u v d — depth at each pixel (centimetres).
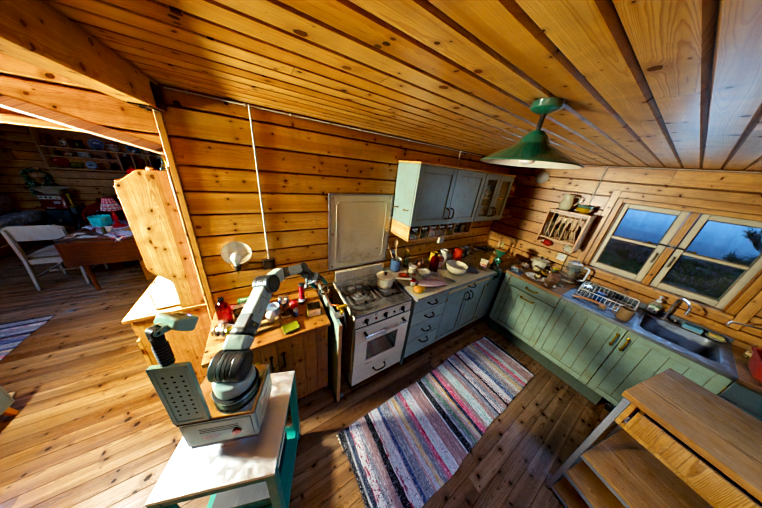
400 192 175.1
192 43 51.9
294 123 123.4
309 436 141.5
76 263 229.1
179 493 70.7
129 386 158.4
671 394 96.9
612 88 50.7
